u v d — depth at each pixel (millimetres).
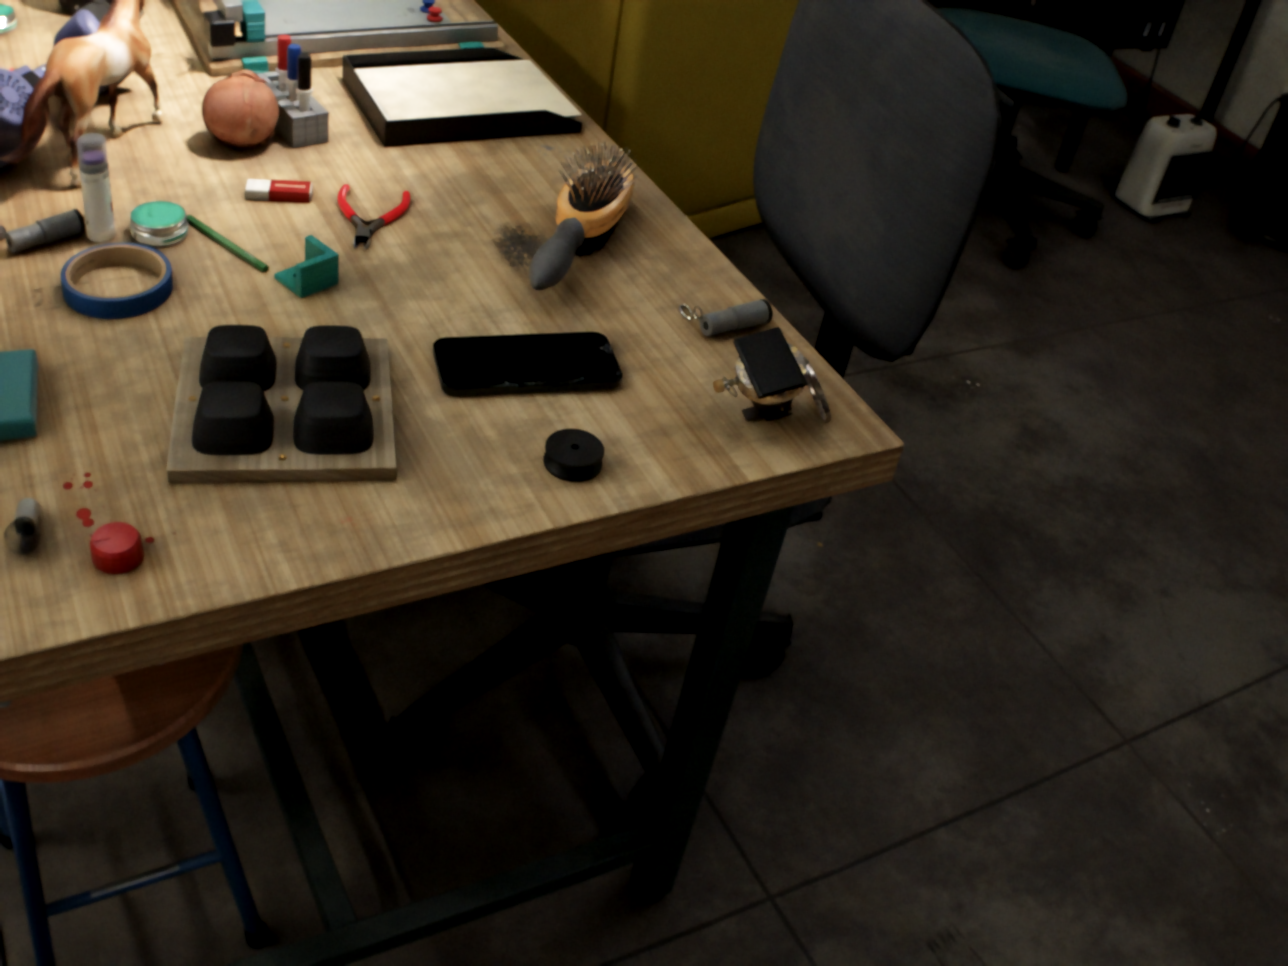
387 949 1289
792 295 2640
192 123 1265
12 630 745
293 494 876
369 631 1769
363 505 880
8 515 816
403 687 1704
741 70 2499
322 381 943
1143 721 1868
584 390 1021
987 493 2234
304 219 1154
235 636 812
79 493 842
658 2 2245
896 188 1269
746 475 971
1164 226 3228
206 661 1112
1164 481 2351
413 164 1265
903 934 1530
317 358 935
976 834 1663
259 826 1503
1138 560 2158
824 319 1556
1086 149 3534
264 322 1023
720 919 1510
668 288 1159
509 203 1233
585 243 1177
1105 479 2324
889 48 1265
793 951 1490
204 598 791
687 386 1047
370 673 1712
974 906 1576
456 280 1114
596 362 1036
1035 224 3096
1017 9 3050
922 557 2075
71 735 1027
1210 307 2926
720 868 1565
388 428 928
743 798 1653
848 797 1680
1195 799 1764
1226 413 2575
